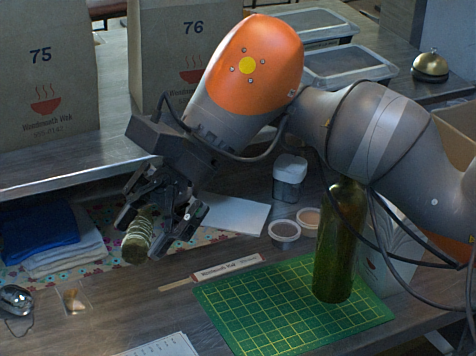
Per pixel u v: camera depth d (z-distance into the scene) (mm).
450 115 1468
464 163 1380
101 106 1457
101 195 1576
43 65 1259
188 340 1248
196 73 1419
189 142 1043
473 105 1491
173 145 992
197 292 1345
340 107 1019
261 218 1532
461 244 1019
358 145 995
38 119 1304
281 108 1066
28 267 1370
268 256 1443
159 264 1409
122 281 1364
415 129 988
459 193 1014
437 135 1016
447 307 962
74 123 1349
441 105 1921
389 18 1843
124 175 1578
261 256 1432
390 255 1158
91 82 1325
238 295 1344
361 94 1008
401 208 1038
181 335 1255
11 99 1256
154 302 1322
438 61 1602
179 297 1337
